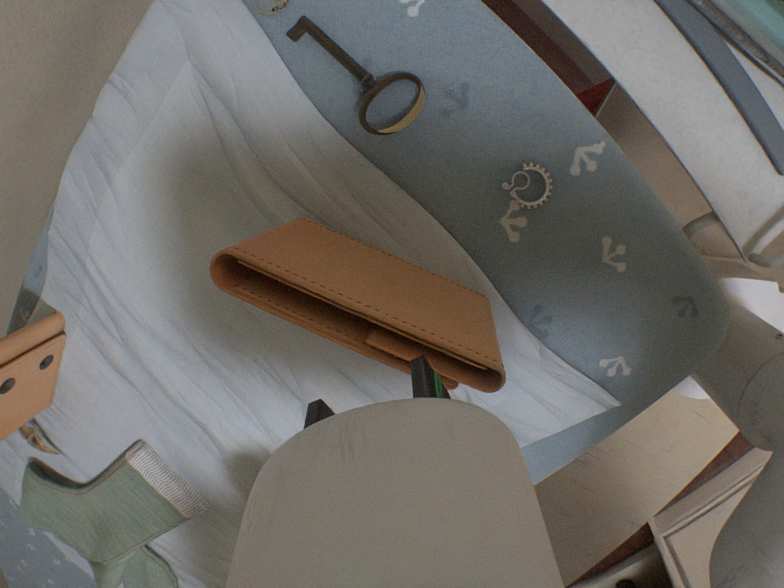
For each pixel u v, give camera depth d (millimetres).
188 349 255
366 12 180
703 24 164
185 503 298
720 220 201
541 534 68
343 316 161
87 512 334
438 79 186
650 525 1244
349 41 186
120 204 230
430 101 190
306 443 89
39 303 268
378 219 210
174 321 251
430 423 84
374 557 59
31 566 461
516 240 205
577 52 833
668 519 1229
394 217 209
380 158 203
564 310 213
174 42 194
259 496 86
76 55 268
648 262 198
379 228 212
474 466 75
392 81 185
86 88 307
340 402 250
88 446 313
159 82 203
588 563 527
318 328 145
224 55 194
